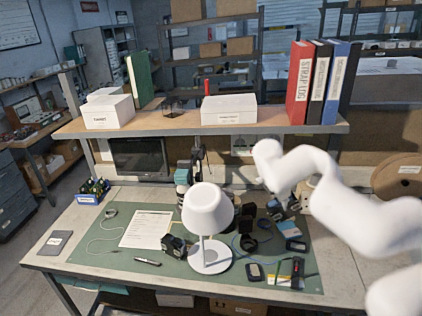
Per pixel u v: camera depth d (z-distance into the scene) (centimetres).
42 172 329.0
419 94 118.7
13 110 293.1
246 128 106.4
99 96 138.7
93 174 178.4
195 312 163.1
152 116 135.0
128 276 106.7
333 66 87.0
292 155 61.4
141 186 165.3
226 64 465.7
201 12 282.4
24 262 120.5
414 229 37.9
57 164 363.8
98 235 130.1
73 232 135.0
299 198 119.5
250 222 115.0
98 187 157.4
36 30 357.2
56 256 121.5
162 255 113.8
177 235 123.2
